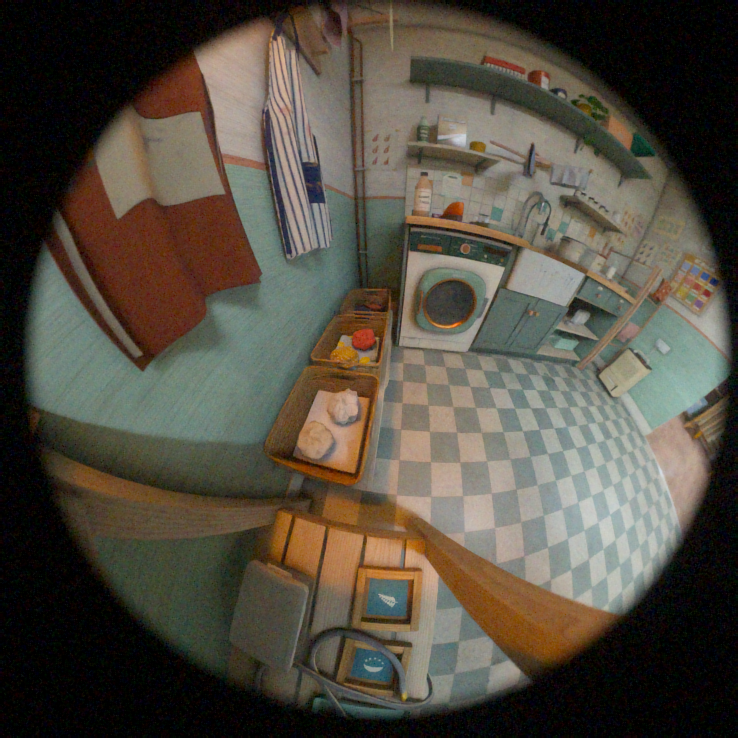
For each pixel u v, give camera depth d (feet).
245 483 1.001
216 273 0.649
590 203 1.240
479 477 1.967
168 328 0.421
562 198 1.738
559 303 2.280
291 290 1.631
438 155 1.992
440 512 1.686
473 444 2.366
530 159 1.240
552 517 1.217
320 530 0.991
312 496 1.848
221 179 0.371
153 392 0.413
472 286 2.542
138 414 0.321
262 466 1.258
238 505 0.695
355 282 4.323
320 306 2.430
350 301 3.337
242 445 1.044
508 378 3.352
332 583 0.664
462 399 3.025
